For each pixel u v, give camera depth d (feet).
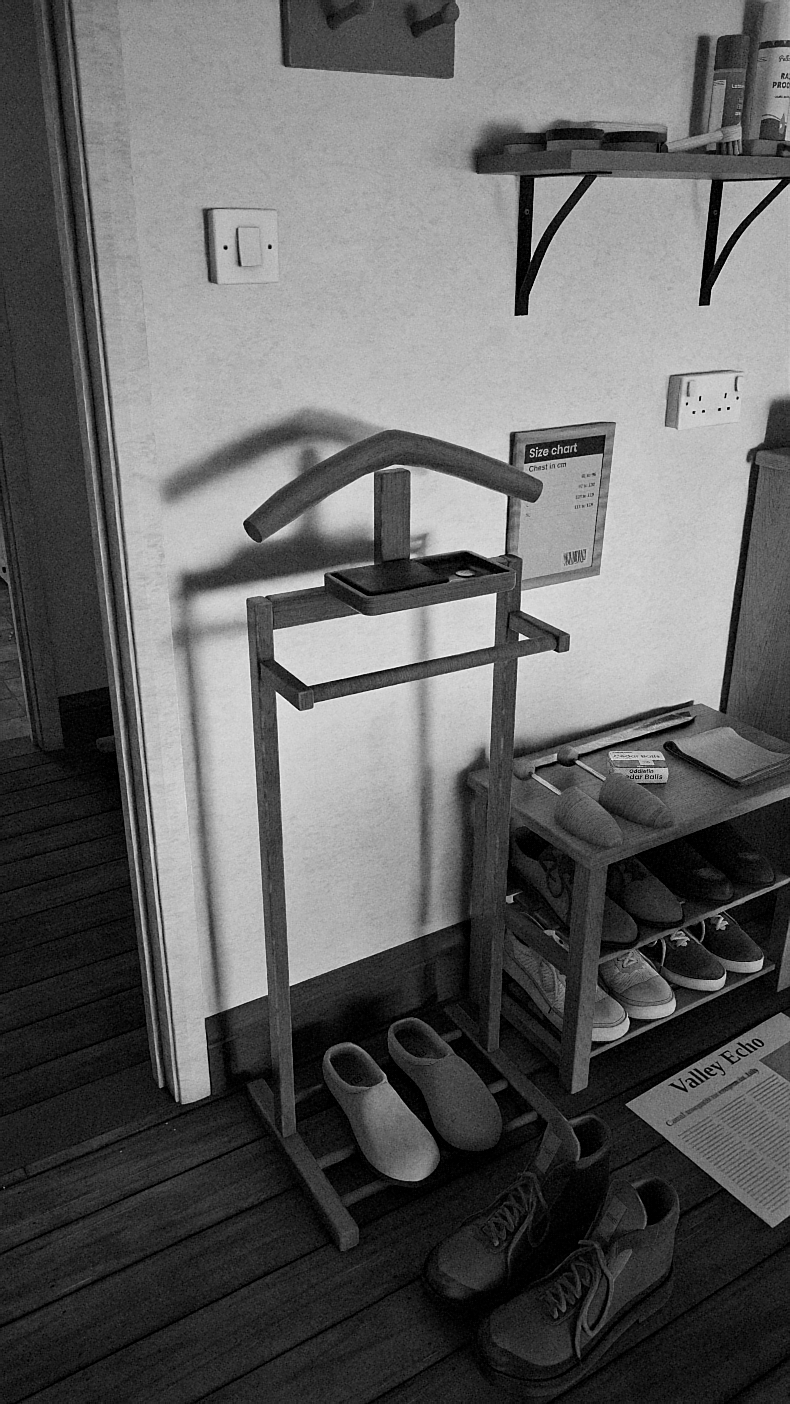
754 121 5.470
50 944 7.172
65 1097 5.918
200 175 4.304
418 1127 5.375
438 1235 5.109
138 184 4.195
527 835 6.406
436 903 6.412
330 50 4.345
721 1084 5.987
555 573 5.985
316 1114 5.804
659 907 5.912
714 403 6.053
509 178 5.028
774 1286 4.865
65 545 9.266
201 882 5.473
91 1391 4.430
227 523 4.877
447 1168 5.470
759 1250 5.032
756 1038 6.323
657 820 5.509
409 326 5.018
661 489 6.221
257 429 4.798
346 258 4.744
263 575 5.062
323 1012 6.153
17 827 8.558
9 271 8.317
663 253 5.648
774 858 7.037
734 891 6.177
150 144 4.169
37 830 8.525
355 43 4.388
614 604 6.339
